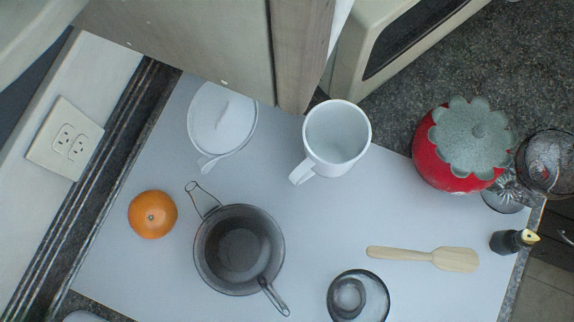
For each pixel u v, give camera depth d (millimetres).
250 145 708
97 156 627
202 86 661
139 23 255
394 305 652
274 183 694
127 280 660
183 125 716
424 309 651
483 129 552
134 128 683
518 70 740
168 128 715
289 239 674
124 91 641
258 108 657
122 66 611
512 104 726
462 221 680
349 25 491
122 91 637
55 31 195
